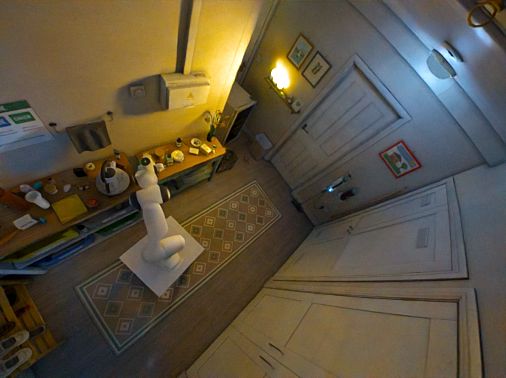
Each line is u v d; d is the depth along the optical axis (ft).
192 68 3.809
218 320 6.144
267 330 4.639
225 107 7.461
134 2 2.195
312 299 4.627
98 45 2.346
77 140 3.133
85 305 4.629
